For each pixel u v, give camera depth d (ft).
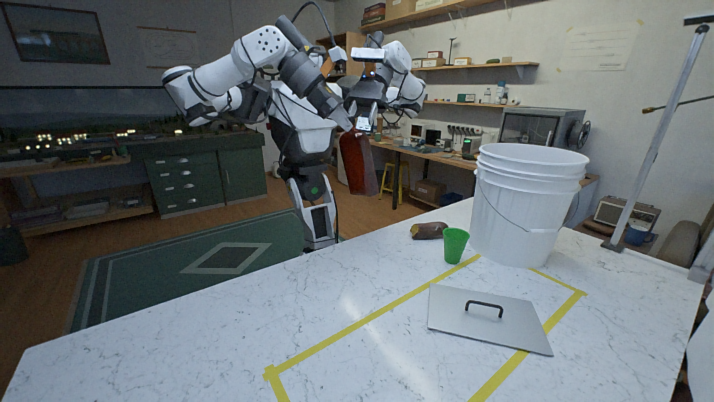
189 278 6.716
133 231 8.902
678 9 5.255
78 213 8.380
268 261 7.431
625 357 1.903
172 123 11.289
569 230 3.682
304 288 2.555
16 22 8.403
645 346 1.987
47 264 7.162
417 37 10.412
